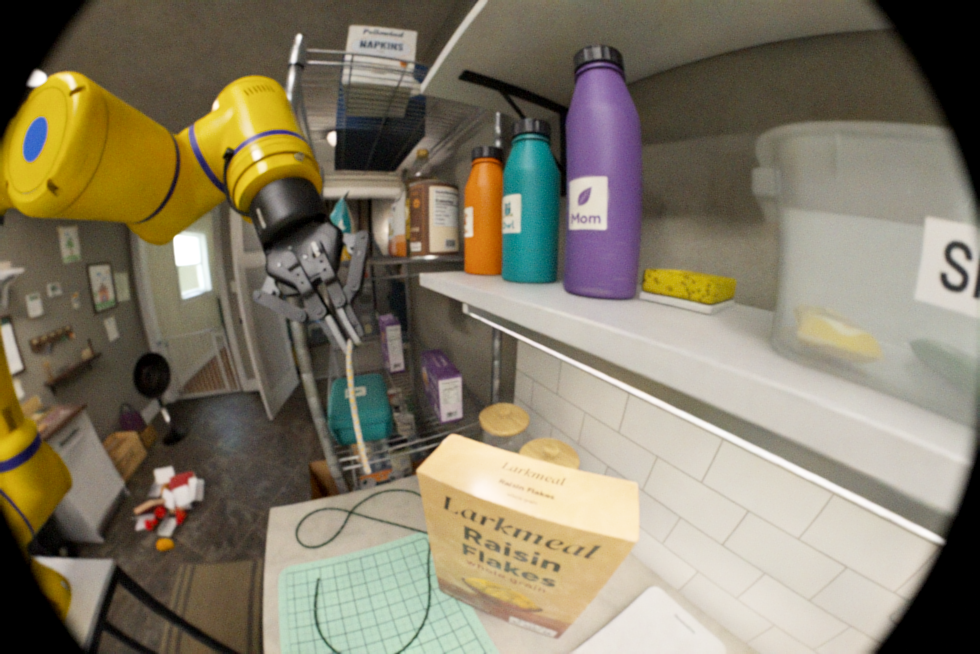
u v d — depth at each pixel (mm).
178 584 498
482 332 774
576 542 169
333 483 1295
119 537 492
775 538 153
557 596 198
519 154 260
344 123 582
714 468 241
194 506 955
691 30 136
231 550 809
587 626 239
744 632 137
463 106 688
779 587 126
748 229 198
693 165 234
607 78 157
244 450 1554
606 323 136
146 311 1607
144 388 1204
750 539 180
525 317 193
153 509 768
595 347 139
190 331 2611
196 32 362
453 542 240
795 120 118
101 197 69
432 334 1207
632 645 187
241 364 2301
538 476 222
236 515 1022
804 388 55
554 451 394
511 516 190
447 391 639
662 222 290
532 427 593
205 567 654
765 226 180
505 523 196
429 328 1237
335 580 297
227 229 1953
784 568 130
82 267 796
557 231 287
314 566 312
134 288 1490
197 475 1183
